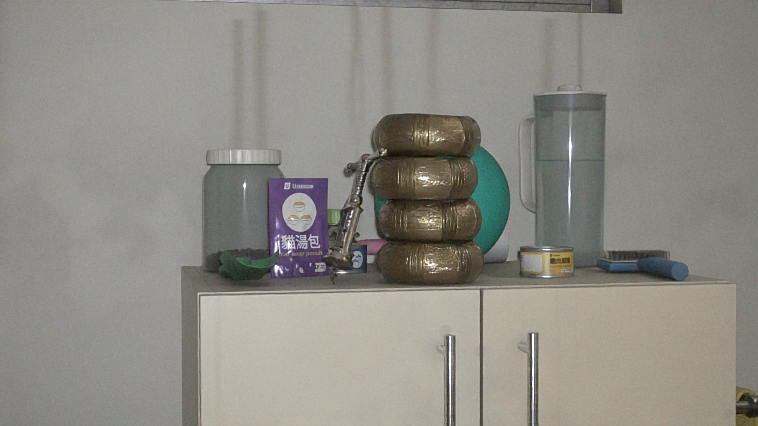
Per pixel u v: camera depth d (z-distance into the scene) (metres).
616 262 1.503
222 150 1.521
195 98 1.648
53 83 1.608
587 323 1.328
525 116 1.703
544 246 1.489
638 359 1.342
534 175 1.755
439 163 1.315
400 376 1.284
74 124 1.615
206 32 1.649
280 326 1.255
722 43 1.813
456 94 1.727
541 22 1.751
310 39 1.680
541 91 1.754
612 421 1.338
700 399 1.360
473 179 1.340
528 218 1.755
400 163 1.321
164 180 1.642
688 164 1.807
